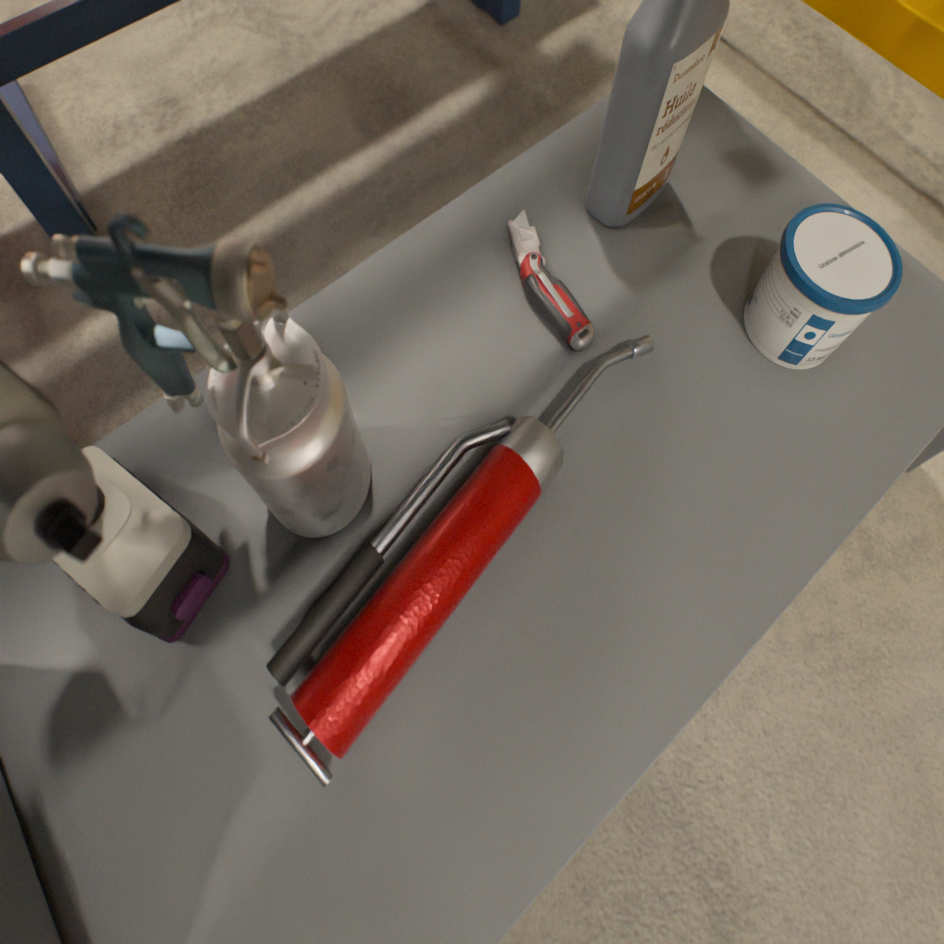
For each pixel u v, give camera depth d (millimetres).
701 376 552
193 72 1028
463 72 1027
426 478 464
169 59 1041
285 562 483
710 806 591
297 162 942
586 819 411
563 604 469
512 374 553
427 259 606
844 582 679
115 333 814
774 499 504
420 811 413
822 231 502
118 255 282
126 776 422
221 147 956
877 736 616
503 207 634
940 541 698
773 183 648
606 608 468
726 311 581
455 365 556
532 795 417
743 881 566
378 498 504
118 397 774
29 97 1003
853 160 943
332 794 417
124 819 411
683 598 471
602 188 591
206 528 494
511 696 443
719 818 587
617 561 483
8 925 344
